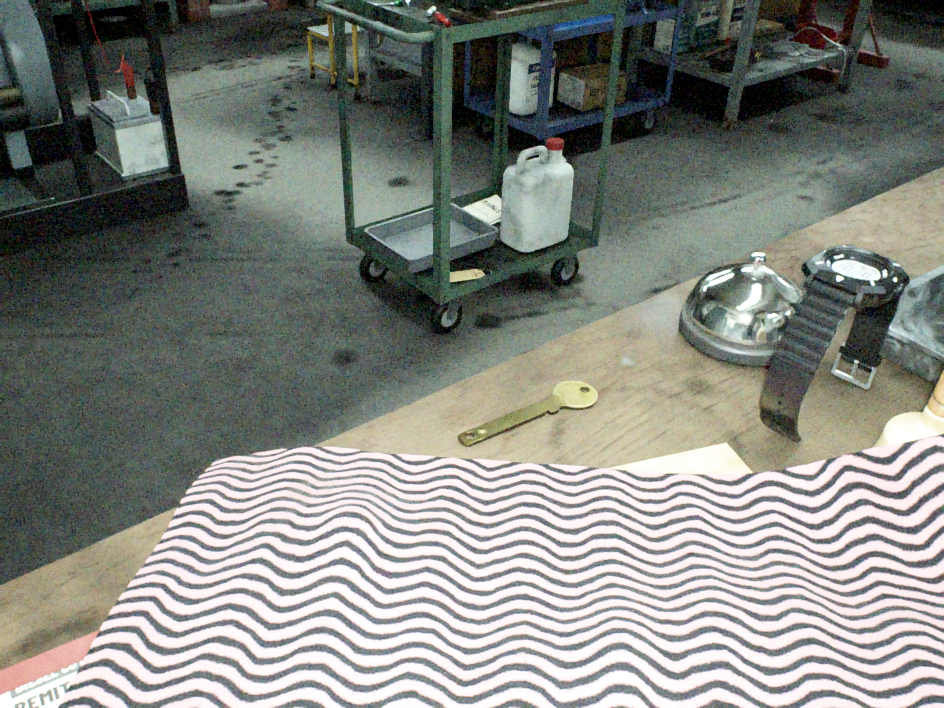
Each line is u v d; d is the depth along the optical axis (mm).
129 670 371
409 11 2130
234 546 432
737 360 579
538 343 2338
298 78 4179
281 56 4473
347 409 2083
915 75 4462
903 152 3564
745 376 574
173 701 359
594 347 598
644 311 639
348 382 2173
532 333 2378
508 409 539
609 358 587
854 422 536
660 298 655
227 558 425
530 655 381
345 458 492
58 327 2346
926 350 553
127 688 364
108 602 410
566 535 449
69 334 2320
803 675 376
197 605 399
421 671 375
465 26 1907
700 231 2919
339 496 453
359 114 3784
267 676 370
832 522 455
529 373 571
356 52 3828
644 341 606
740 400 552
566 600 413
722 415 539
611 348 598
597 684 367
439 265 2181
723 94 4132
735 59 3603
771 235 2907
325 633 388
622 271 2678
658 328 620
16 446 1946
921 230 762
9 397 2091
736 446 515
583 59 3903
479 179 3234
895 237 749
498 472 489
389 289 2555
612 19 3348
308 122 3687
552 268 2543
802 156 3501
